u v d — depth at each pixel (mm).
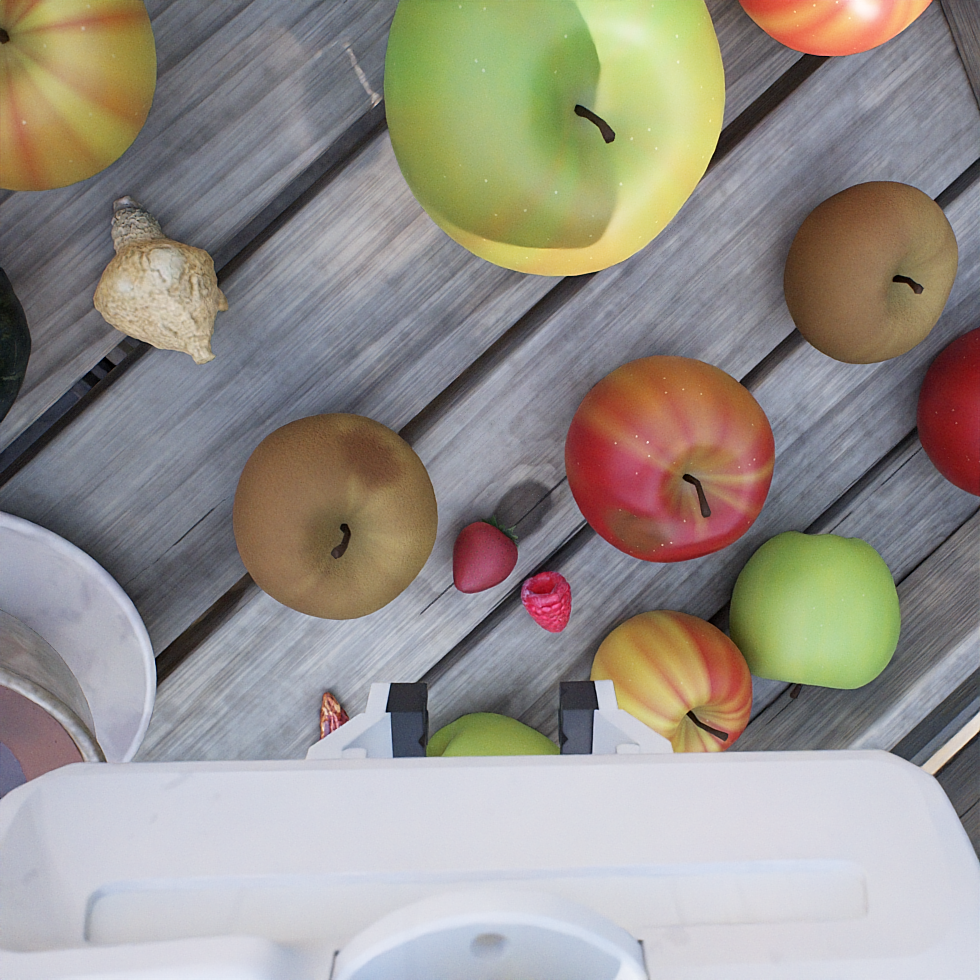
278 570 298
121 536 330
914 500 466
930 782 218
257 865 186
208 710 368
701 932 176
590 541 406
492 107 249
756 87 352
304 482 293
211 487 335
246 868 186
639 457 327
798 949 173
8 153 228
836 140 373
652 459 327
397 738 254
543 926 160
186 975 150
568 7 243
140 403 315
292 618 366
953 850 198
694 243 367
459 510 375
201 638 359
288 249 313
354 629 378
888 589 402
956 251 355
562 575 406
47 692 262
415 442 359
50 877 180
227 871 185
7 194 278
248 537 299
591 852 193
